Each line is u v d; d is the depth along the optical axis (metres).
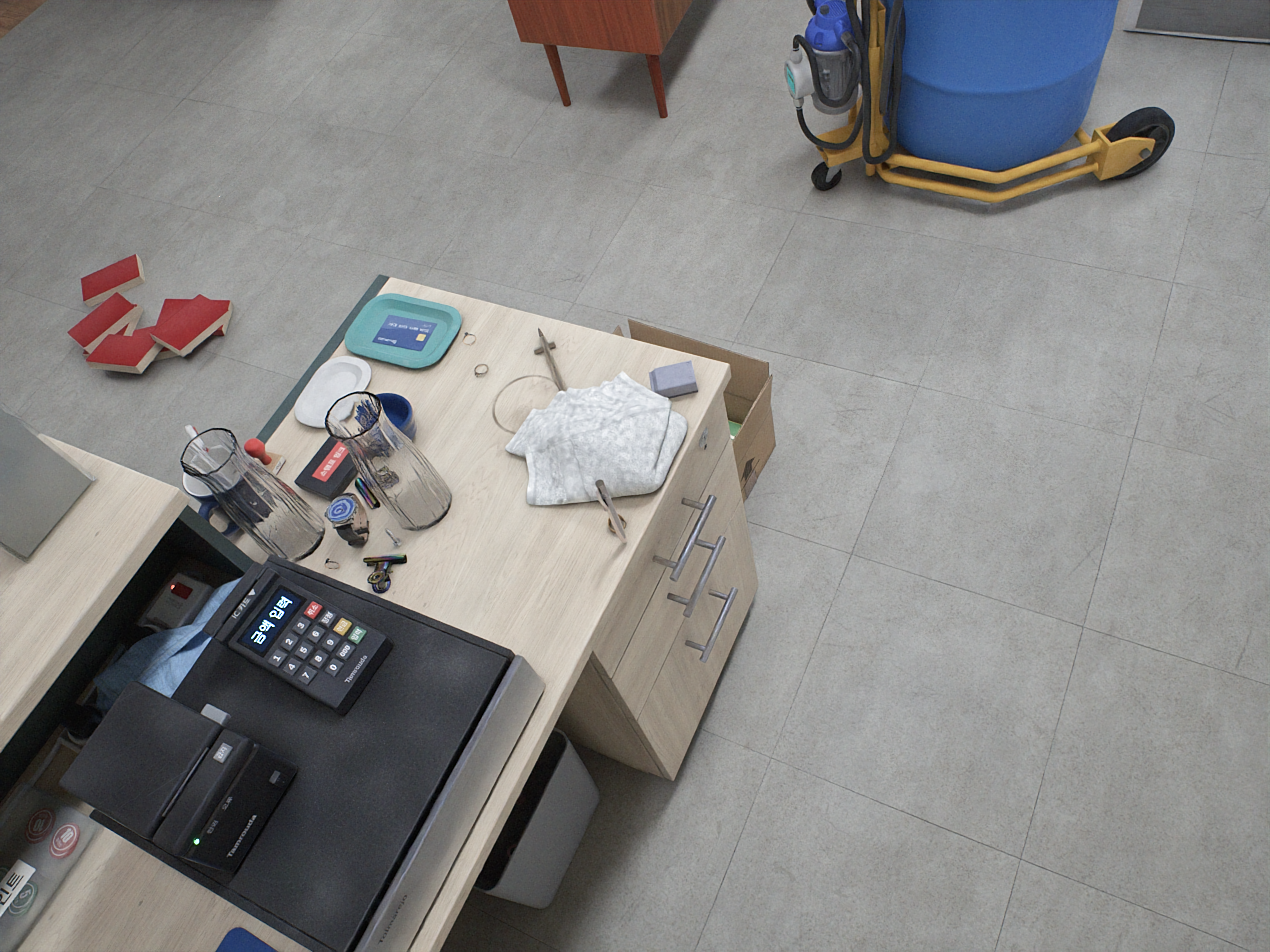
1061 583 1.818
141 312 2.698
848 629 1.843
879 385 2.131
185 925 1.001
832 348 2.209
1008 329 2.149
